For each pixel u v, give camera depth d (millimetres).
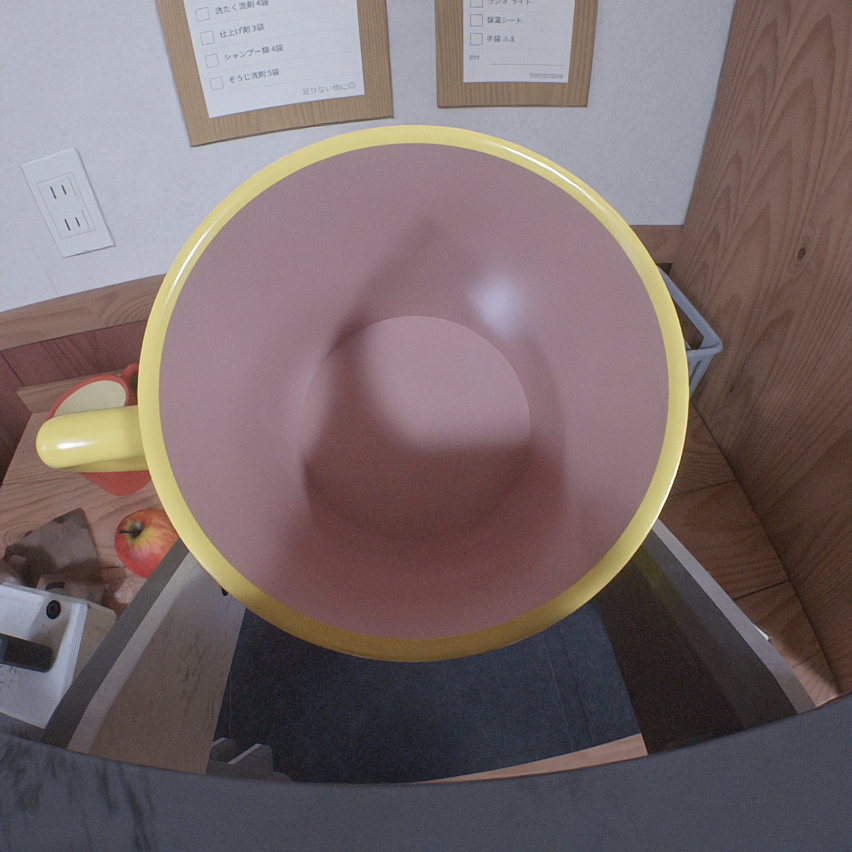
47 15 294
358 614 76
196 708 67
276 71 381
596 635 402
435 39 383
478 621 73
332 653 401
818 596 382
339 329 154
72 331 532
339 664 395
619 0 364
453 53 392
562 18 372
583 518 87
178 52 349
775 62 330
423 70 406
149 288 513
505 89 423
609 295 88
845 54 256
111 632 57
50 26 302
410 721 362
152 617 61
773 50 326
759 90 362
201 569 76
